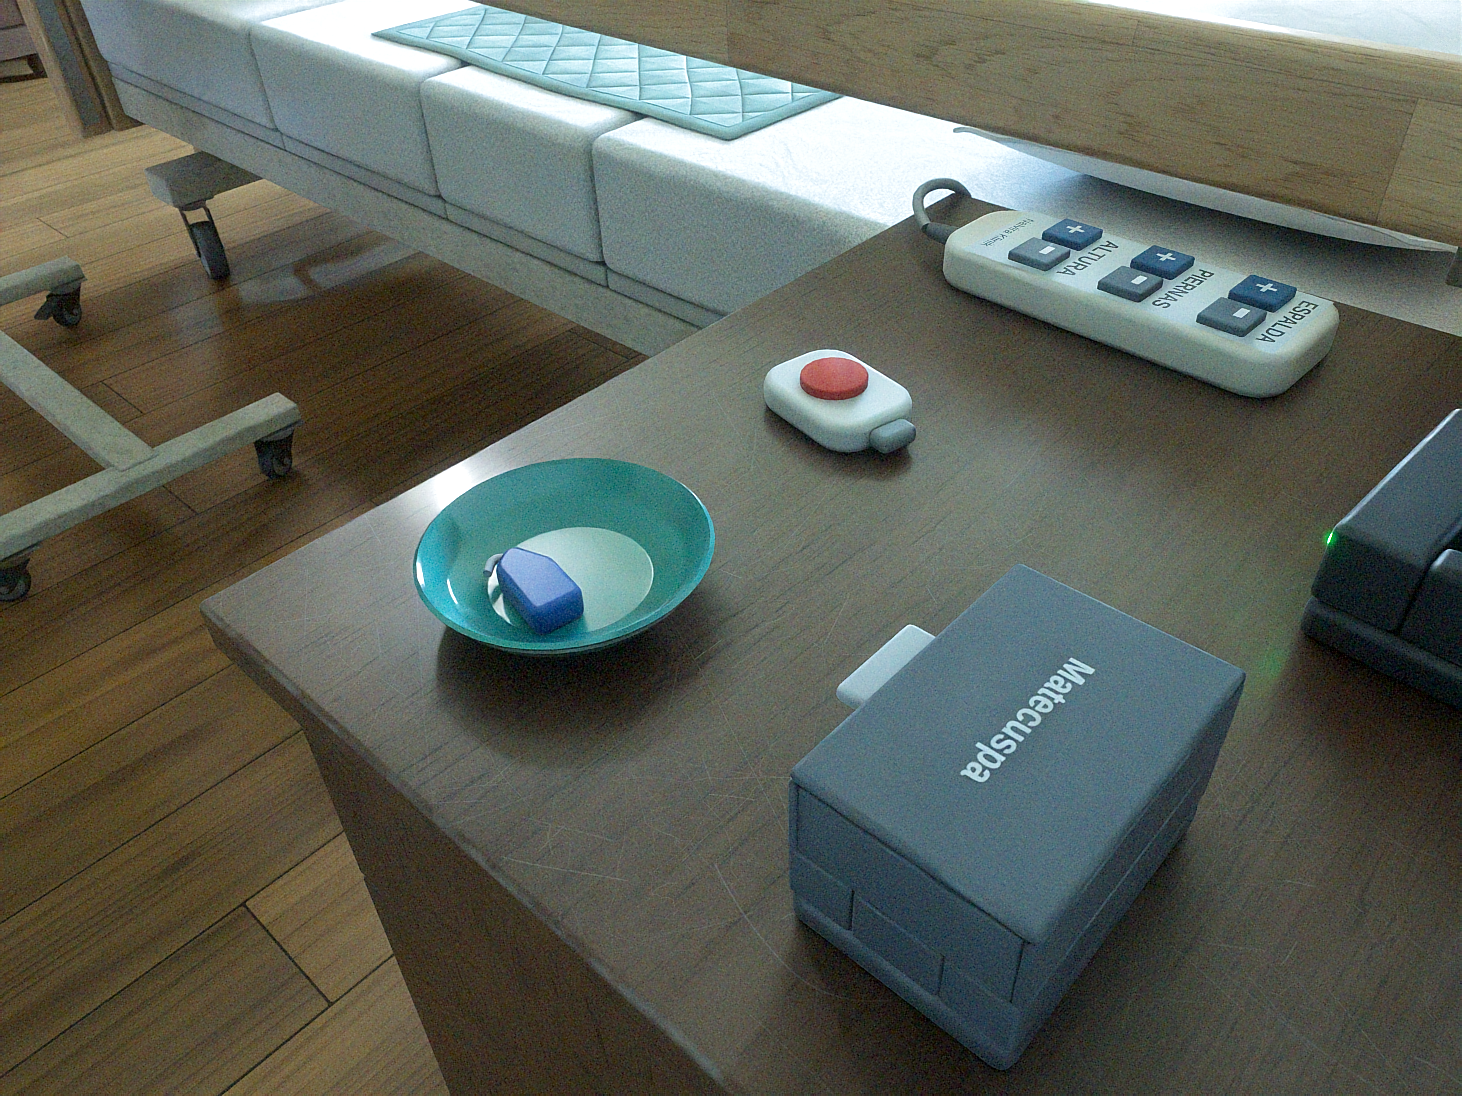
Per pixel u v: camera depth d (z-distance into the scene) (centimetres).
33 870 105.4
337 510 146.9
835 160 100.9
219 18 146.5
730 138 105.3
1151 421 45.8
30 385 154.1
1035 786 24.7
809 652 36.3
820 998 27.3
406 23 138.9
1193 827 30.7
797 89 115.2
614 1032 34.1
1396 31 85.2
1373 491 34.6
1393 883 29.2
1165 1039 26.2
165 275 202.4
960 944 23.9
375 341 181.4
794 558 39.9
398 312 188.8
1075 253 53.0
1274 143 61.0
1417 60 55.3
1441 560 32.0
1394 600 33.1
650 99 114.3
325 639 37.5
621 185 107.6
